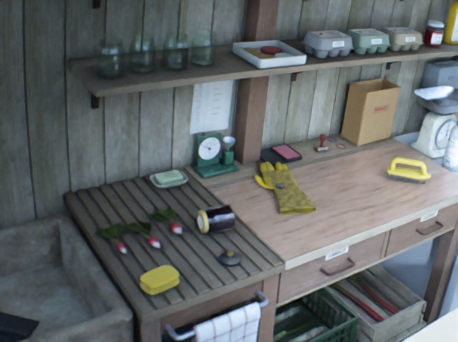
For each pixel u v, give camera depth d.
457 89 2.528
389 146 2.366
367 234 1.771
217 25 1.762
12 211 1.471
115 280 1.329
